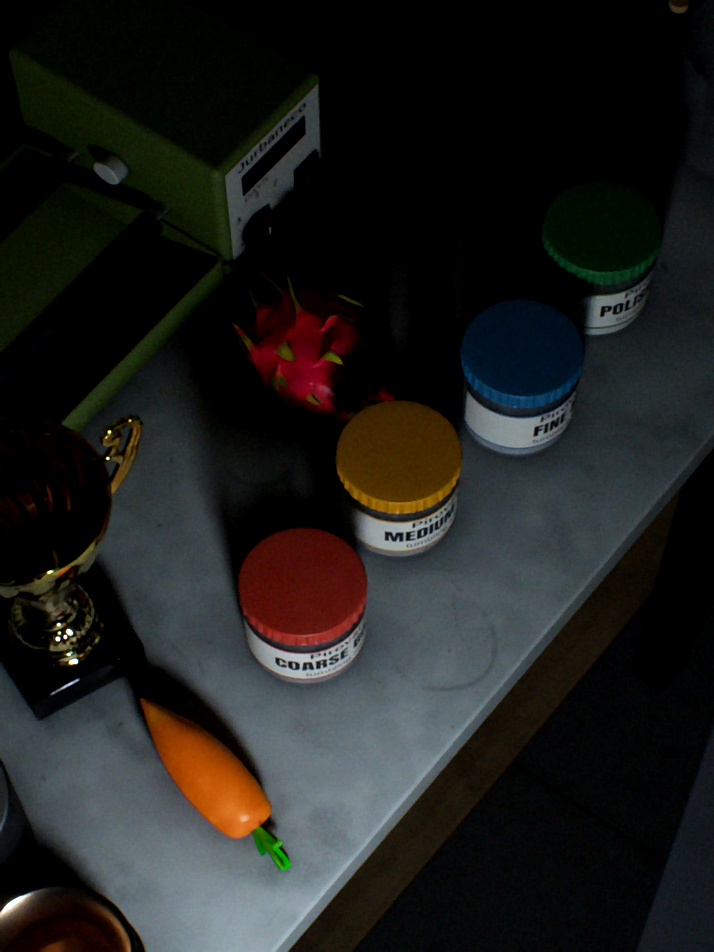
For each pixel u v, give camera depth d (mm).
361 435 1575
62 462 1450
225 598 1629
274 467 1672
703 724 2534
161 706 1563
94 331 1706
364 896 2252
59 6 1664
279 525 1653
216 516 1656
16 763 1579
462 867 2469
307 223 1759
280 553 1539
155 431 1685
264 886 1541
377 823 1558
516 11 1841
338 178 1775
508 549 1643
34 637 1545
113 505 1661
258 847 1531
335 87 1789
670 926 2425
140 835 1557
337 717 1591
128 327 1707
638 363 1704
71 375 1691
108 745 1584
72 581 1420
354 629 1575
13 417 1419
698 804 2482
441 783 2301
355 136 1791
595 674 2560
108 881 1543
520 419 1616
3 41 1828
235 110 1623
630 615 2374
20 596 1418
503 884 2461
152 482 1668
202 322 1723
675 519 2186
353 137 1791
